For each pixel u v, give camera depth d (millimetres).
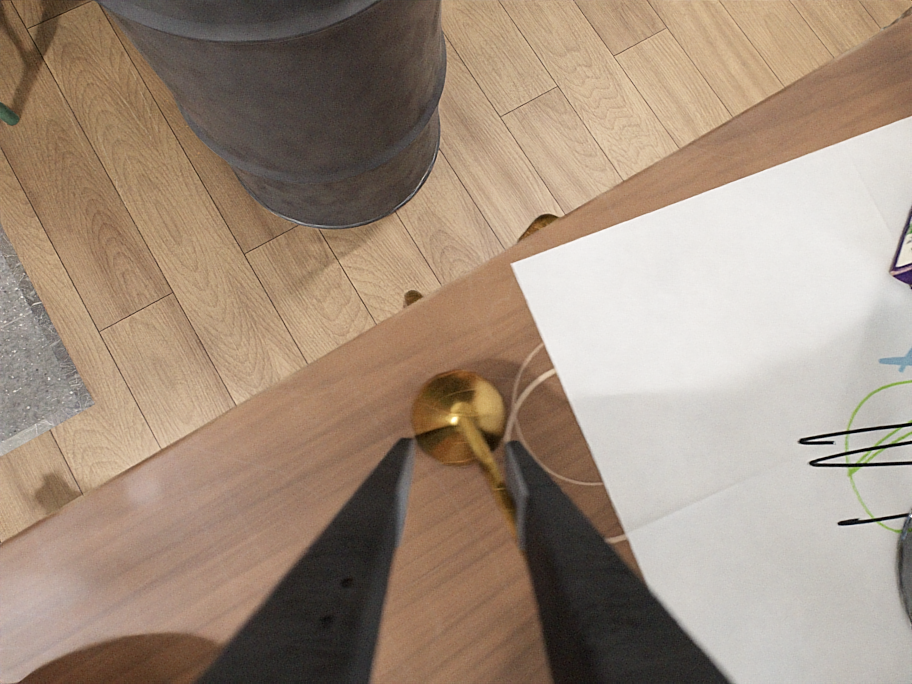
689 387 170
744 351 173
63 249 941
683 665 60
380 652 151
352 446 160
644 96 1073
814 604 161
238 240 965
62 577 149
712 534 162
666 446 166
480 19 1079
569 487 163
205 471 156
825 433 170
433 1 617
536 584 97
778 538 163
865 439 171
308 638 63
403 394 164
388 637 152
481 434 134
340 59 551
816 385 173
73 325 919
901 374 175
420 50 651
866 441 171
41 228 945
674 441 166
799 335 175
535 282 172
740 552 162
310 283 960
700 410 169
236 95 579
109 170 972
